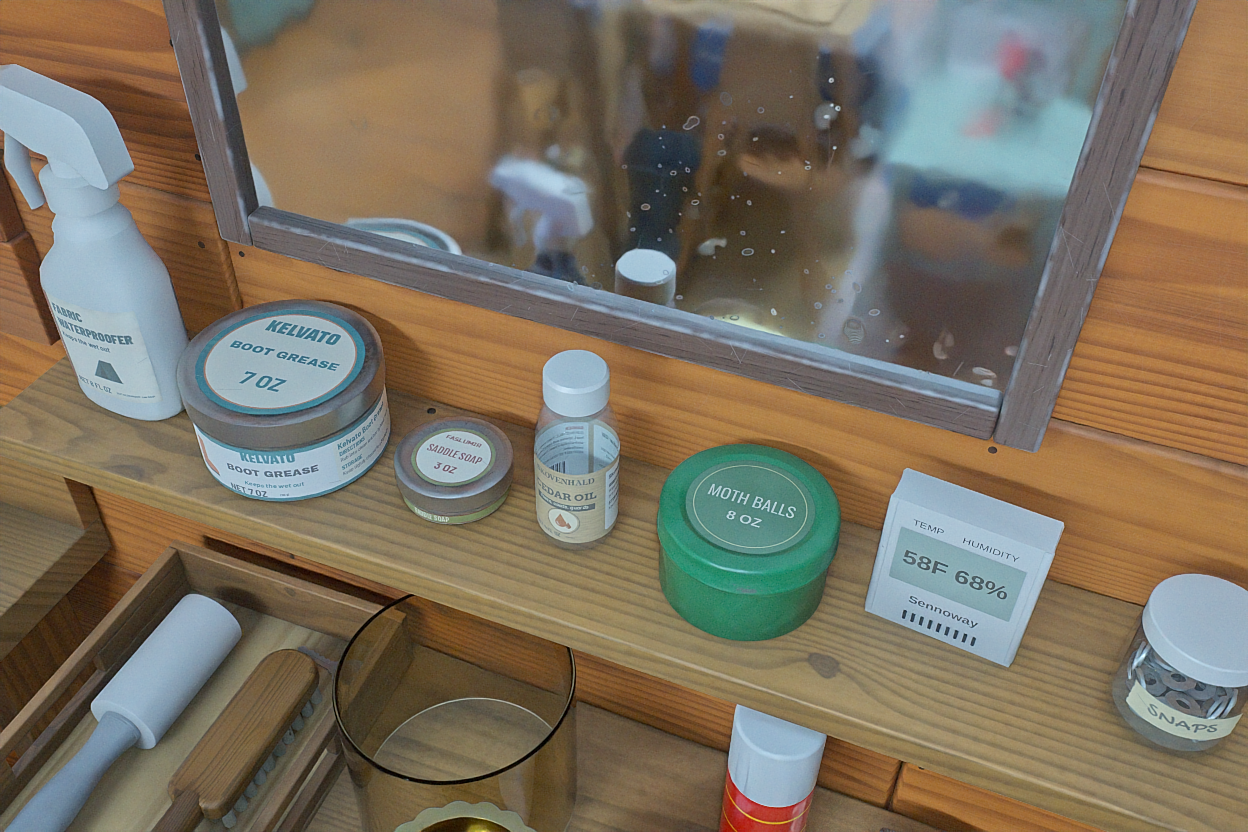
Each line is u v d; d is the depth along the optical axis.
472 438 0.679
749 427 0.660
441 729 0.868
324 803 0.823
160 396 0.706
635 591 0.631
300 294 0.731
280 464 0.652
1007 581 0.565
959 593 0.584
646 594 0.630
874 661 0.601
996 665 0.600
